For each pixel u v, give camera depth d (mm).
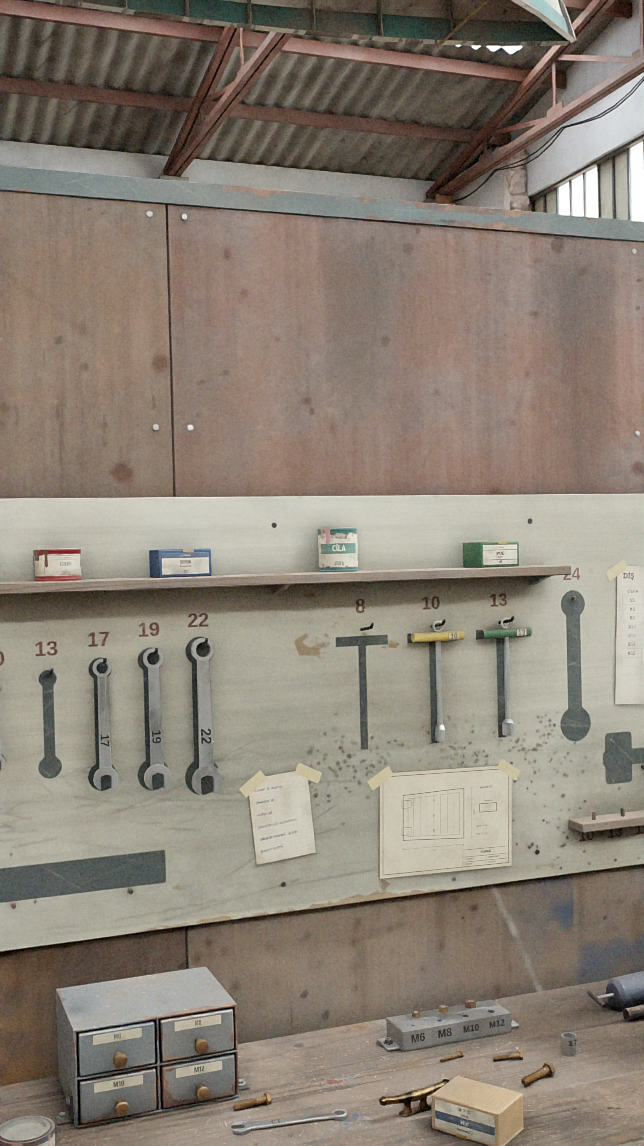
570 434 2336
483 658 2248
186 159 11489
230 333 2093
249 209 2100
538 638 2290
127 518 2010
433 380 2231
